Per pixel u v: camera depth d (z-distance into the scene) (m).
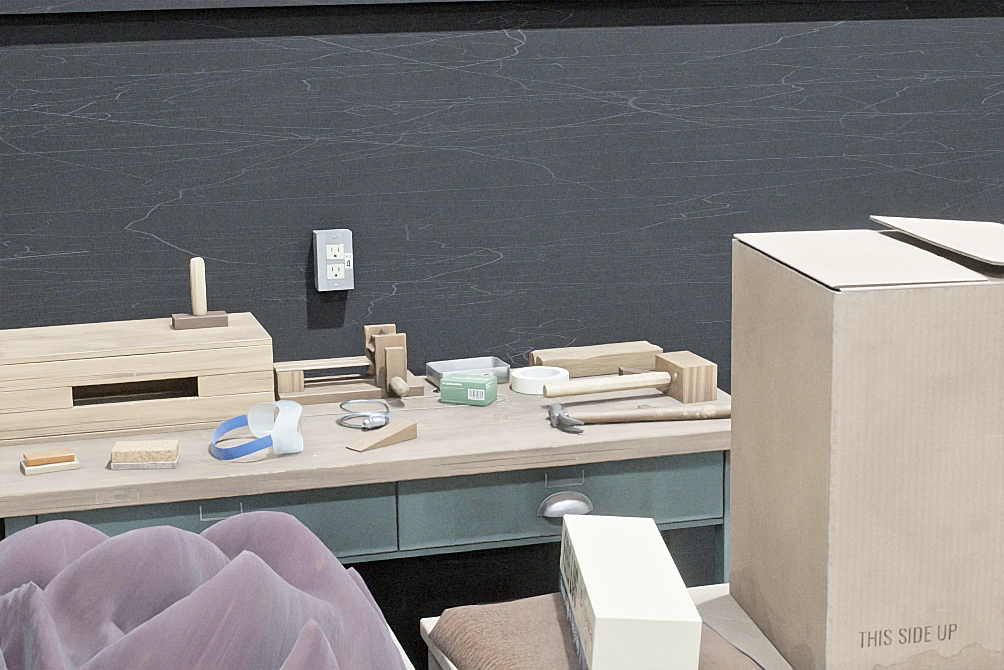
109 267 3.504
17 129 3.408
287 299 3.611
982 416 1.765
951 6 3.879
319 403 3.473
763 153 3.826
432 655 2.031
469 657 1.895
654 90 3.734
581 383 3.409
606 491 3.244
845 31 3.824
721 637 1.886
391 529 3.148
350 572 1.930
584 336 3.796
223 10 3.469
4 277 3.453
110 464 3.081
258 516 1.861
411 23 3.572
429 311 3.695
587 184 3.734
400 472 3.090
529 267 3.735
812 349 1.784
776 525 1.925
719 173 3.808
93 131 3.446
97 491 2.955
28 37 3.381
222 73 3.491
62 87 3.415
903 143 3.910
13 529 2.970
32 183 3.434
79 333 3.373
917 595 1.791
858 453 1.750
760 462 1.974
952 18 3.885
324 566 1.838
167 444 3.073
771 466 1.933
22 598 1.667
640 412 3.287
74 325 3.448
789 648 1.903
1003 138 3.974
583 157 3.721
